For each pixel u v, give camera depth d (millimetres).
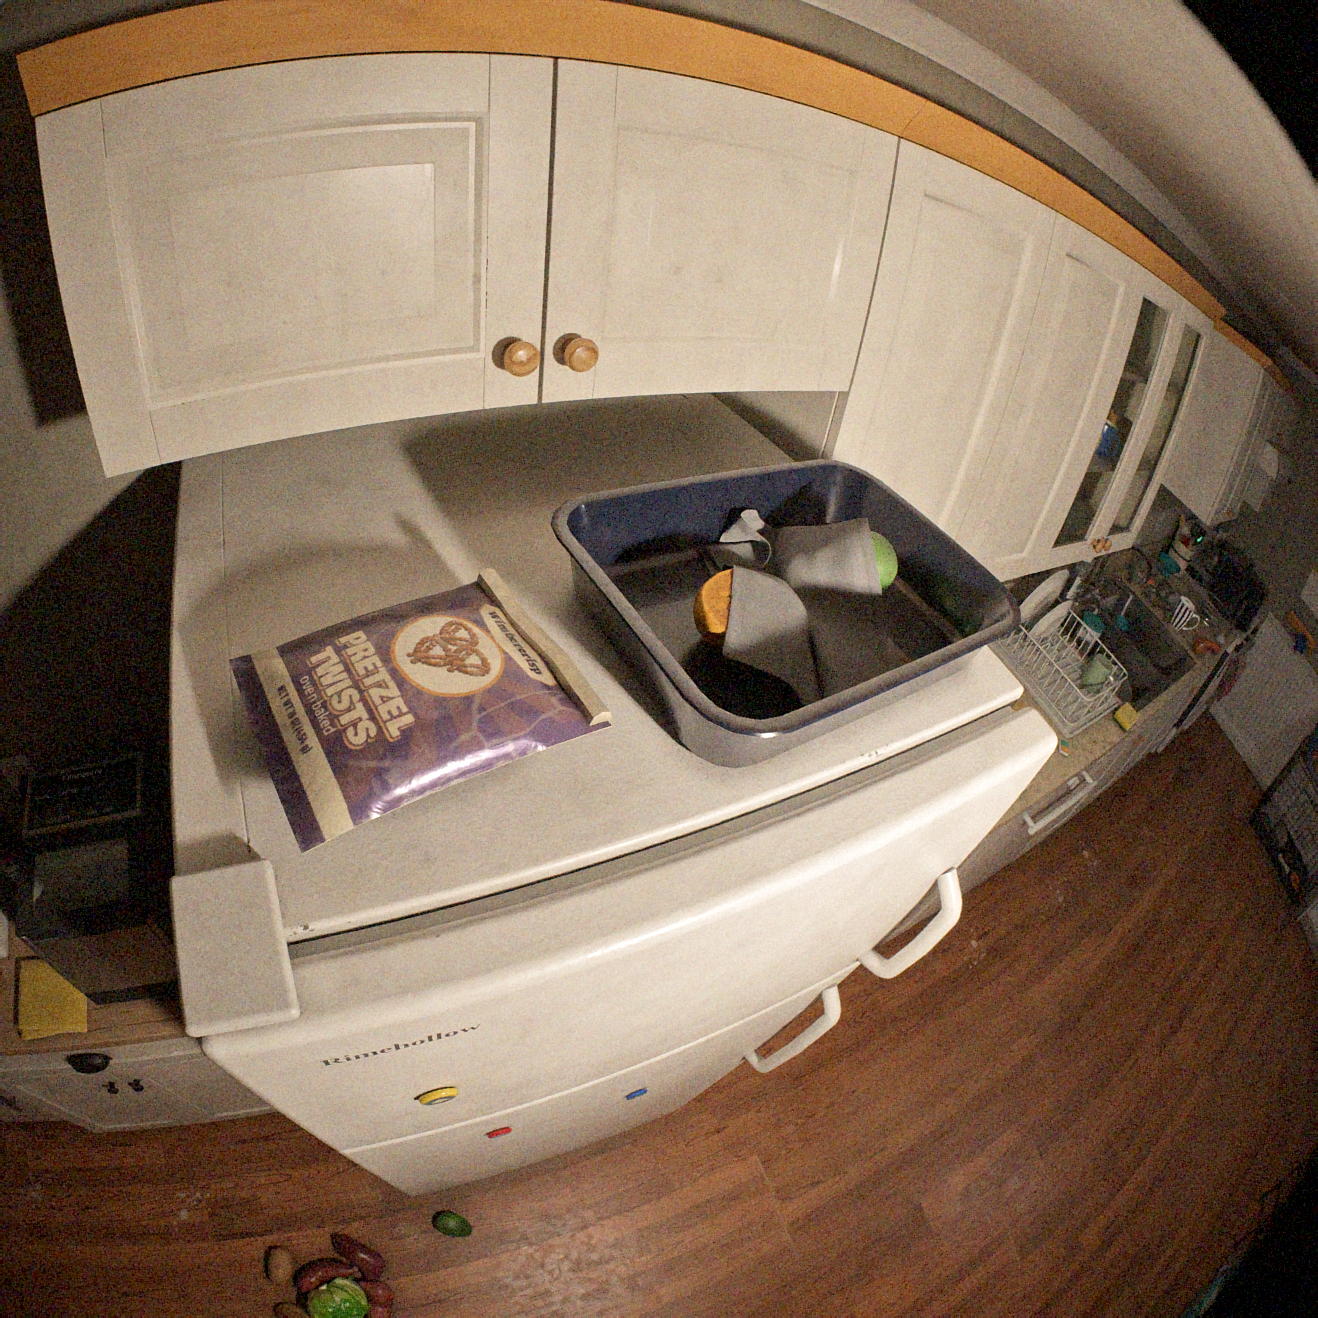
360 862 440
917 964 1967
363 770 434
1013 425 889
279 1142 1621
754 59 429
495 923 414
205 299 497
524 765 498
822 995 889
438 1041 427
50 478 831
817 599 608
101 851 1027
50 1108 1269
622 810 471
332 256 508
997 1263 1129
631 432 870
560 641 588
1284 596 2016
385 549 676
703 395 977
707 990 570
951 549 590
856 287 653
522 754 464
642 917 416
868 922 649
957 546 588
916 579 637
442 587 636
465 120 456
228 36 336
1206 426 1497
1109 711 1544
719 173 532
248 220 463
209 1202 1463
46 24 417
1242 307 1257
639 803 475
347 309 545
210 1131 1620
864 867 478
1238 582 1844
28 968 1057
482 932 410
